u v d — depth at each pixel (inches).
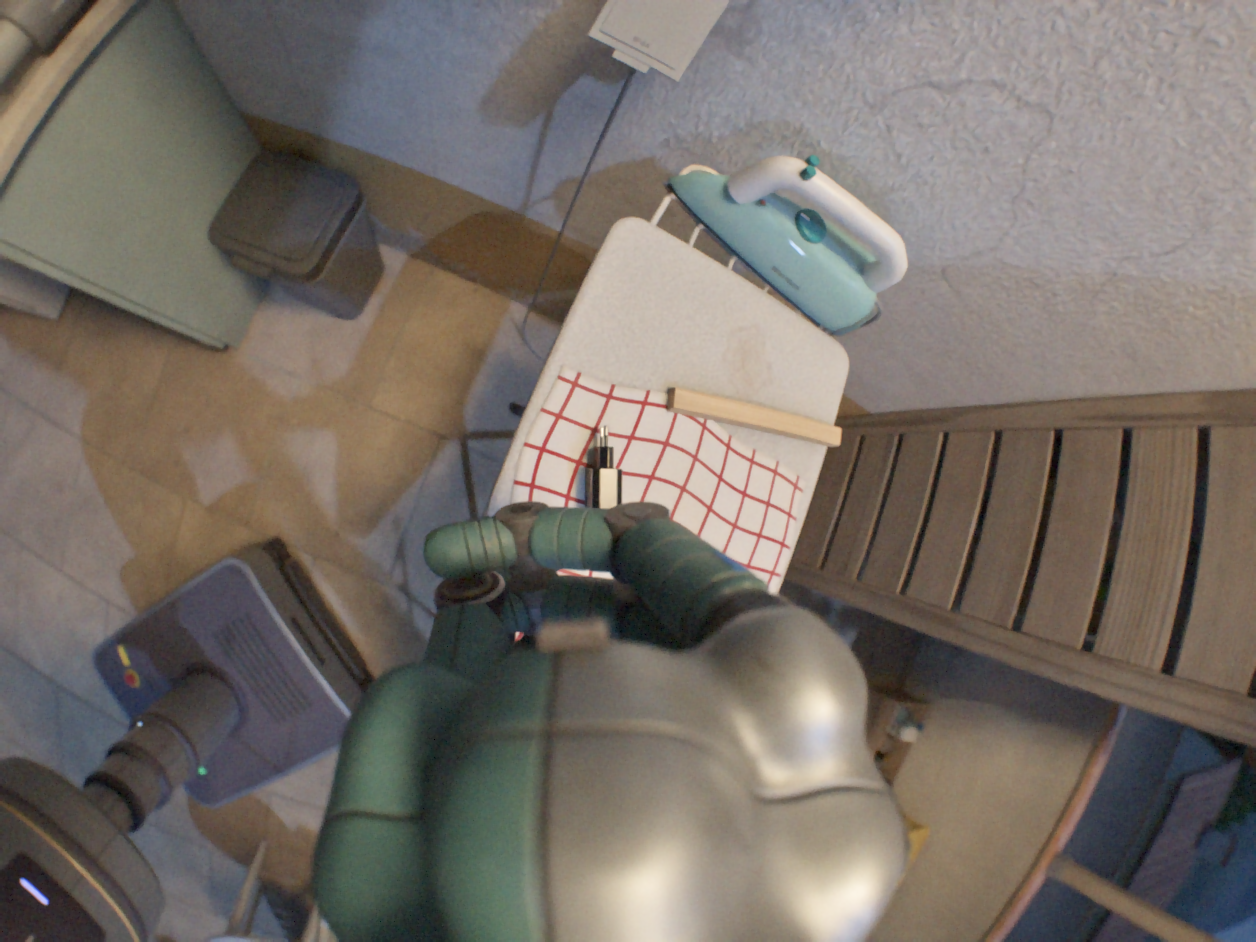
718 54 12.74
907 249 19.00
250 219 23.93
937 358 26.93
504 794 2.06
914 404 35.11
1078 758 39.45
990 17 7.04
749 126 15.87
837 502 41.29
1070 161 9.79
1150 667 13.09
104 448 30.41
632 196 23.68
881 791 3.06
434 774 2.95
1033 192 11.99
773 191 14.85
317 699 31.27
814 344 19.36
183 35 11.80
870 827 2.68
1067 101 7.95
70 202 11.08
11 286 17.91
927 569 29.42
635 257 16.30
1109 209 10.31
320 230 26.15
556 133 19.92
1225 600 10.51
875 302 19.33
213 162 21.18
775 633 3.55
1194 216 7.76
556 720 2.57
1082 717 41.89
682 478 17.19
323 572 40.88
